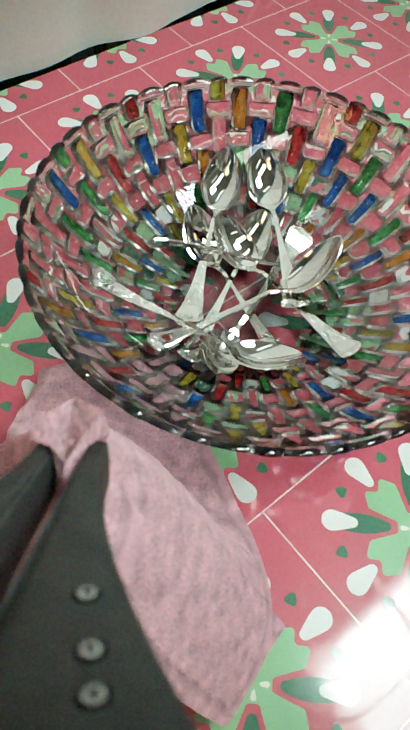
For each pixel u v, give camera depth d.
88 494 0.121
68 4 0.534
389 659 0.324
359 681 0.318
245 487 0.368
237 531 0.345
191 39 0.603
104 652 0.075
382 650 0.327
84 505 0.116
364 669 0.321
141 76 0.565
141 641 0.079
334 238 0.393
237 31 0.617
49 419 0.148
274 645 0.324
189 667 0.245
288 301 0.395
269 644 0.307
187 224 0.439
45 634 0.079
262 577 0.325
